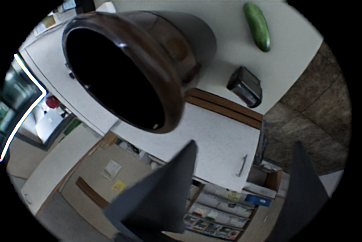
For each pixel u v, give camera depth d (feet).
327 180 2.399
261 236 3.516
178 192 0.244
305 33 0.213
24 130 3.565
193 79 0.376
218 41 0.577
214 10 0.395
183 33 0.287
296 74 0.445
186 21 0.323
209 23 0.489
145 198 0.174
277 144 4.229
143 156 5.497
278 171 5.222
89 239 2.749
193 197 5.801
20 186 2.084
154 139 2.421
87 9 0.478
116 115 0.680
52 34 0.569
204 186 6.102
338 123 1.471
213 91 0.980
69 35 0.205
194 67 0.352
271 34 0.358
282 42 0.356
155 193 0.191
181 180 0.252
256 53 0.514
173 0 0.407
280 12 0.211
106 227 4.305
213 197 5.430
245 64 0.621
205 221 4.692
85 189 5.639
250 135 2.341
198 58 0.365
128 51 0.180
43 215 1.996
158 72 0.209
